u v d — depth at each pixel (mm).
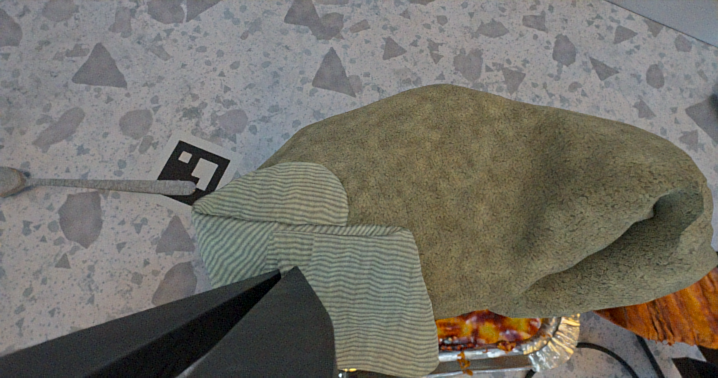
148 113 205
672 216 95
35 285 178
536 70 242
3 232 182
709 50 263
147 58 213
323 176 116
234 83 216
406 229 116
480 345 160
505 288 130
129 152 199
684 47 262
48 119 198
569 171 118
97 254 184
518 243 131
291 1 234
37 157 192
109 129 200
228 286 67
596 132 117
